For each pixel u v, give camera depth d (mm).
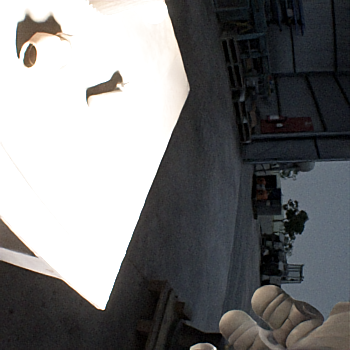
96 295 325
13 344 723
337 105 7365
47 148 255
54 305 970
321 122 6971
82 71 306
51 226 265
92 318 1194
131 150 436
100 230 348
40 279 923
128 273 1566
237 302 6008
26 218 233
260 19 5935
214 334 1712
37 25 228
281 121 7225
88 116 320
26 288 848
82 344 1087
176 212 2372
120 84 391
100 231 348
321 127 6826
